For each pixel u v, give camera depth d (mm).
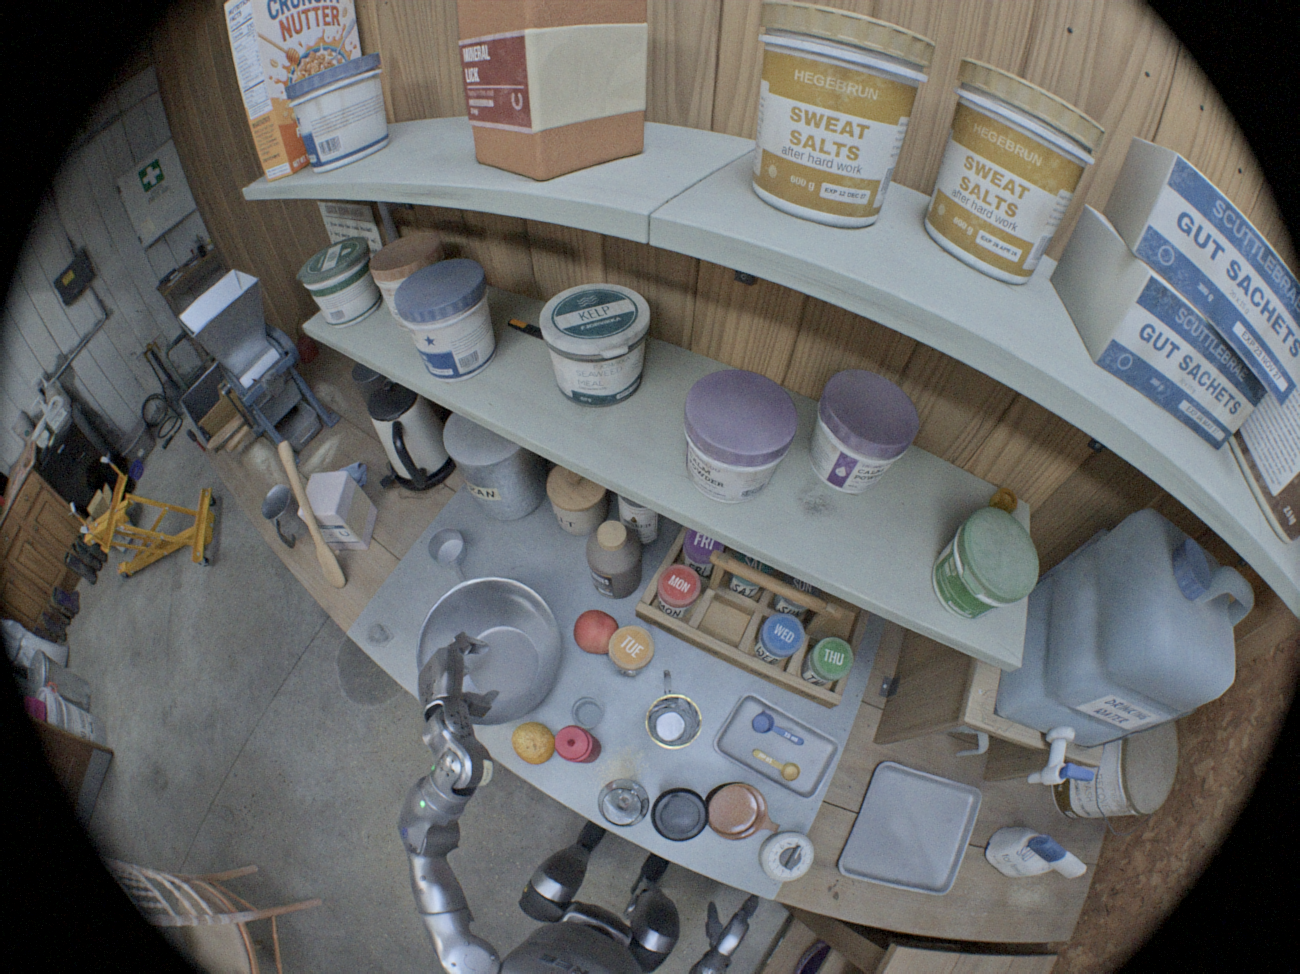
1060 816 532
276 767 1176
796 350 548
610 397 543
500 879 1095
